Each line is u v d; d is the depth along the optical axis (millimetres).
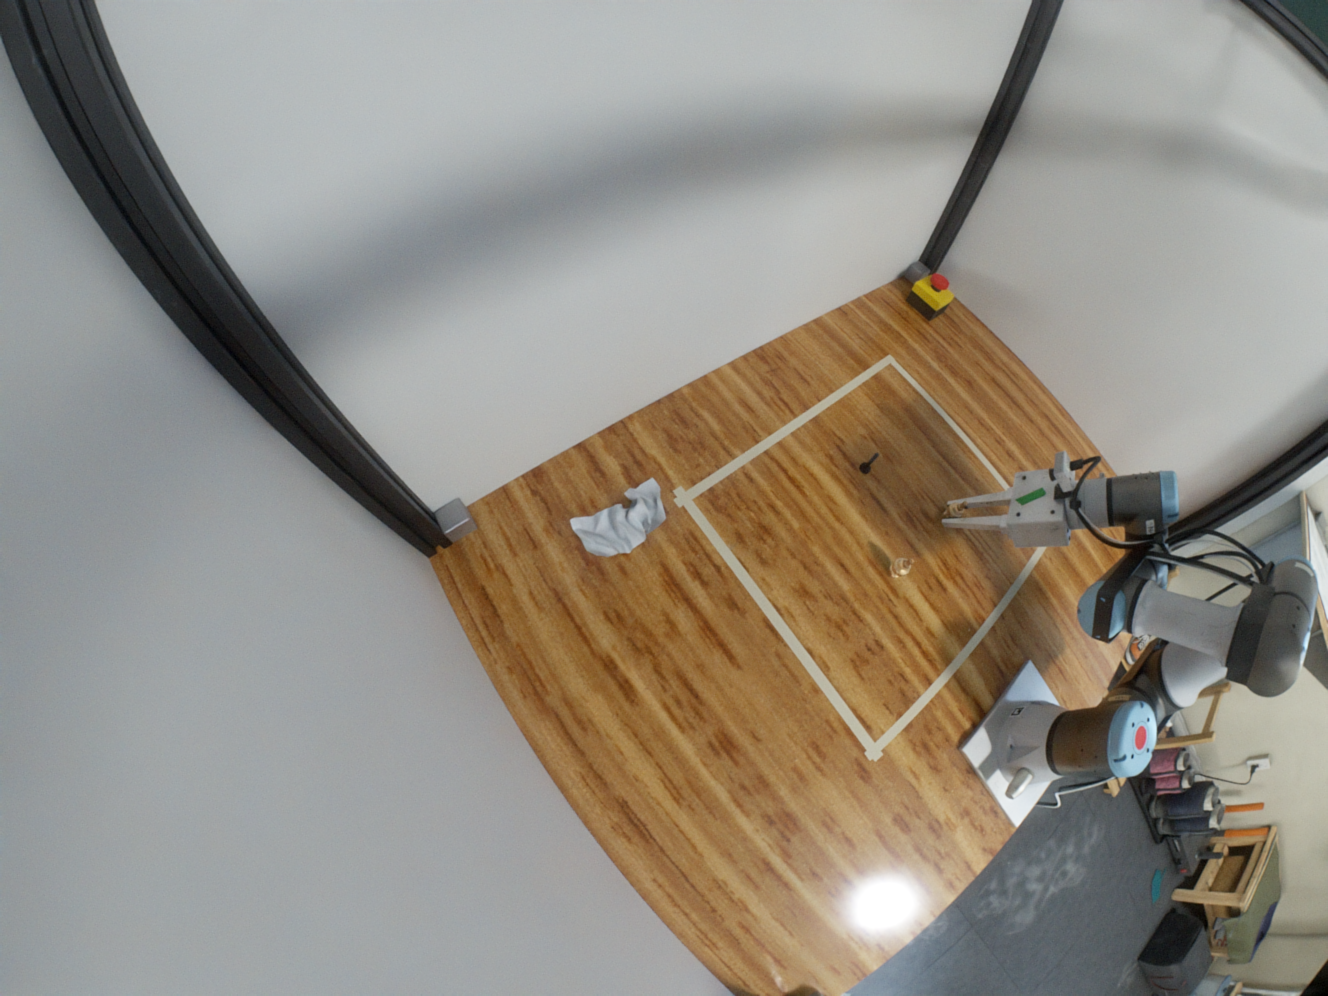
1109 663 497
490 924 159
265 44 120
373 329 325
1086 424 699
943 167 604
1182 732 864
